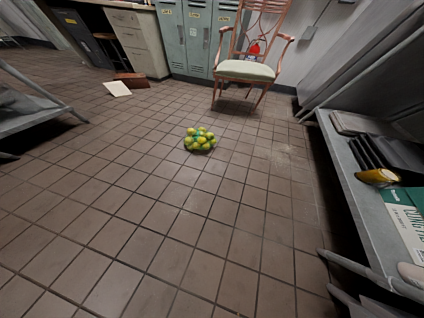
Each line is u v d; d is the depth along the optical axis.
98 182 0.642
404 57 0.673
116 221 0.533
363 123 0.806
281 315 0.398
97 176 0.663
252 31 1.203
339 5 0.926
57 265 0.431
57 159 0.713
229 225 0.562
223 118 1.149
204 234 0.528
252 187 0.696
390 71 0.740
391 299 0.444
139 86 1.392
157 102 1.246
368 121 0.830
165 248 0.486
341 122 0.760
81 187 0.618
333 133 0.762
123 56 1.749
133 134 0.905
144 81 1.360
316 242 0.543
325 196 0.697
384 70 0.744
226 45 1.129
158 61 1.405
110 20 1.091
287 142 0.991
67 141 0.813
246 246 0.512
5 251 0.443
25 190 0.586
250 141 0.962
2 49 1.956
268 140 0.988
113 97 1.239
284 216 0.605
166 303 0.395
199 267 0.458
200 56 1.286
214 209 0.600
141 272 0.437
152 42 1.229
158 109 1.160
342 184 0.537
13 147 0.743
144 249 0.479
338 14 0.964
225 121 1.119
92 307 0.378
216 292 0.420
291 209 0.635
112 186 0.634
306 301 0.423
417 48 0.633
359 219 0.430
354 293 0.446
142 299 0.396
